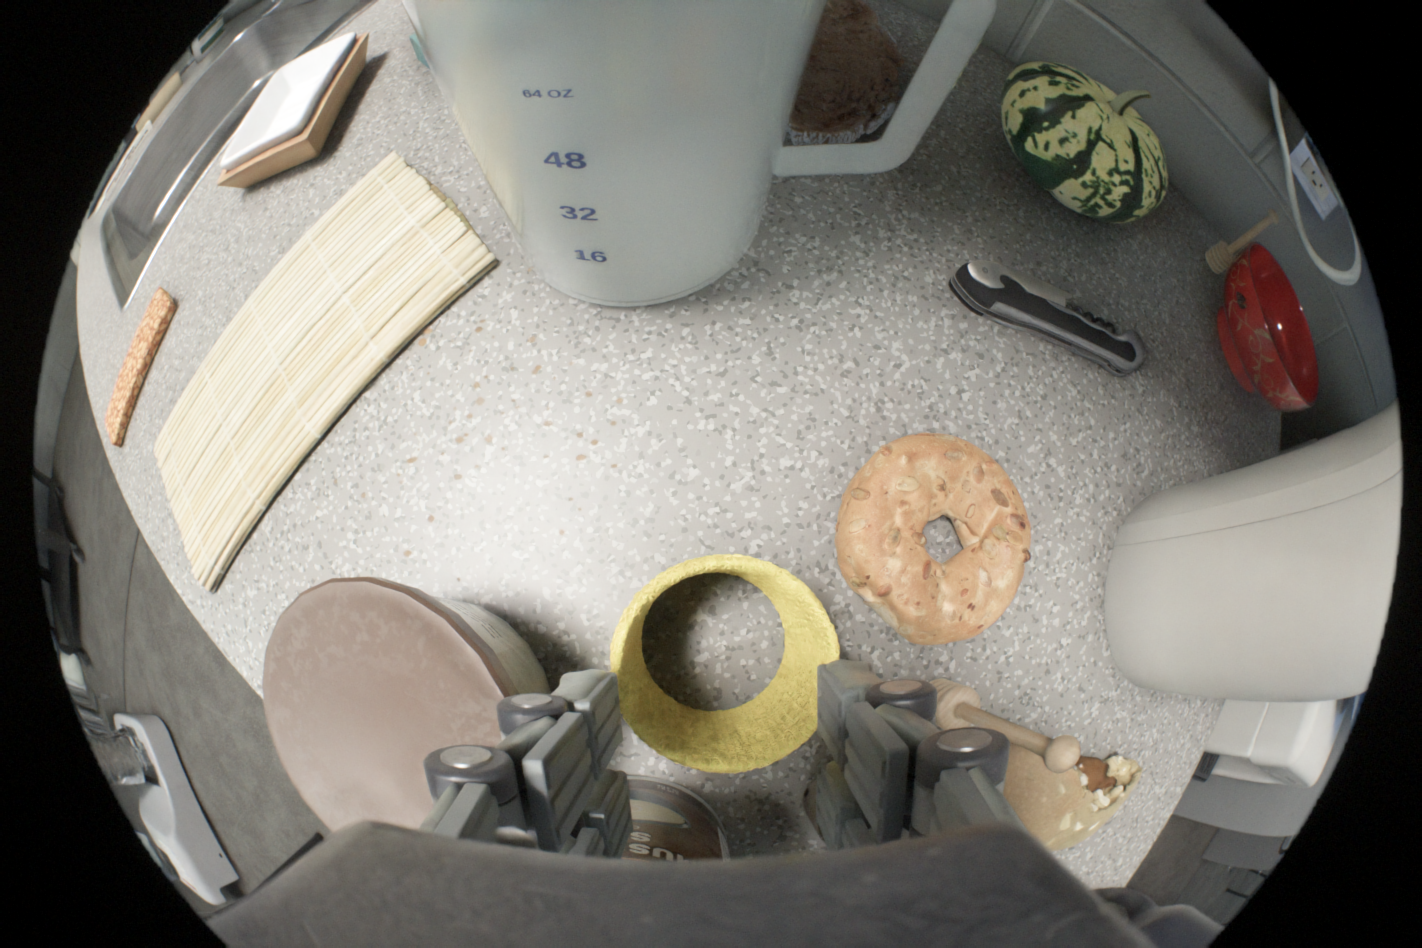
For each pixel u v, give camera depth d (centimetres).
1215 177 26.9
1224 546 16.9
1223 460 27.6
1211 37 12.1
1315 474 11.6
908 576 22.5
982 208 28.9
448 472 24.8
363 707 15.2
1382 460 5.7
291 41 41.9
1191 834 106.6
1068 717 24.5
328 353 24.6
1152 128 28.5
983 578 22.9
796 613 20.1
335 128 28.0
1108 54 24.9
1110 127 21.2
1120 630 24.0
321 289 25.2
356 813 14.5
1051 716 24.4
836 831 11.6
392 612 15.8
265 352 24.4
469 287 26.3
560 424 25.5
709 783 23.3
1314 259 13.3
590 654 24.0
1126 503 26.5
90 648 90.1
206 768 94.7
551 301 26.4
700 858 16.5
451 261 25.2
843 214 28.1
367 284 25.4
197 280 25.7
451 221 26.0
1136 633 22.6
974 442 26.4
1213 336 29.2
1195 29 13.3
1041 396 27.1
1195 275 30.0
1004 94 25.3
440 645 15.8
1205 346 28.9
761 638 24.5
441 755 7.8
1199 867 103.4
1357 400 24.6
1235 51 10.2
